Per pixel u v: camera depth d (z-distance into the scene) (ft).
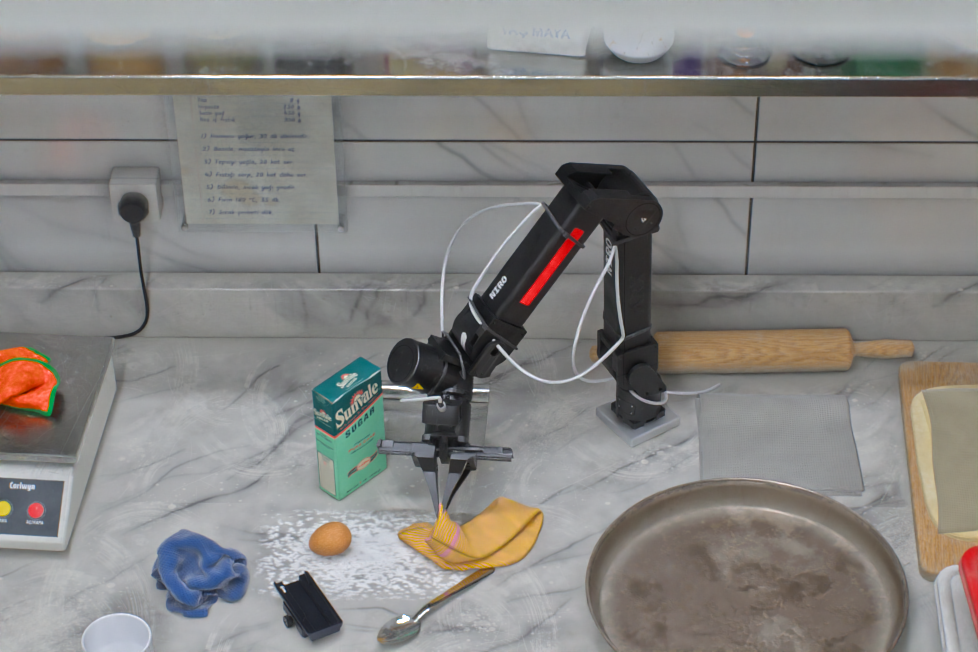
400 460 11.060
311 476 10.987
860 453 11.059
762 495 10.765
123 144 11.204
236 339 11.724
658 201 11.342
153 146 11.208
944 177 11.220
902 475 10.946
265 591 10.444
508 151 11.182
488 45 10.006
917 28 0.726
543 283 10.378
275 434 11.204
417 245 11.532
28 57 10.018
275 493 10.905
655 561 10.548
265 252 11.577
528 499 10.857
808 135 11.092
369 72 9.905
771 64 9.914
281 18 0.727
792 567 10.511
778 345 11.365
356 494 10.894
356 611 10.348
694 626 10.254
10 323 11.704
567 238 10.253
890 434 11.154
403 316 11.624
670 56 9.967
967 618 9.949
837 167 11.198
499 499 10.745
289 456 11.090
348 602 10.389
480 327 10.401
